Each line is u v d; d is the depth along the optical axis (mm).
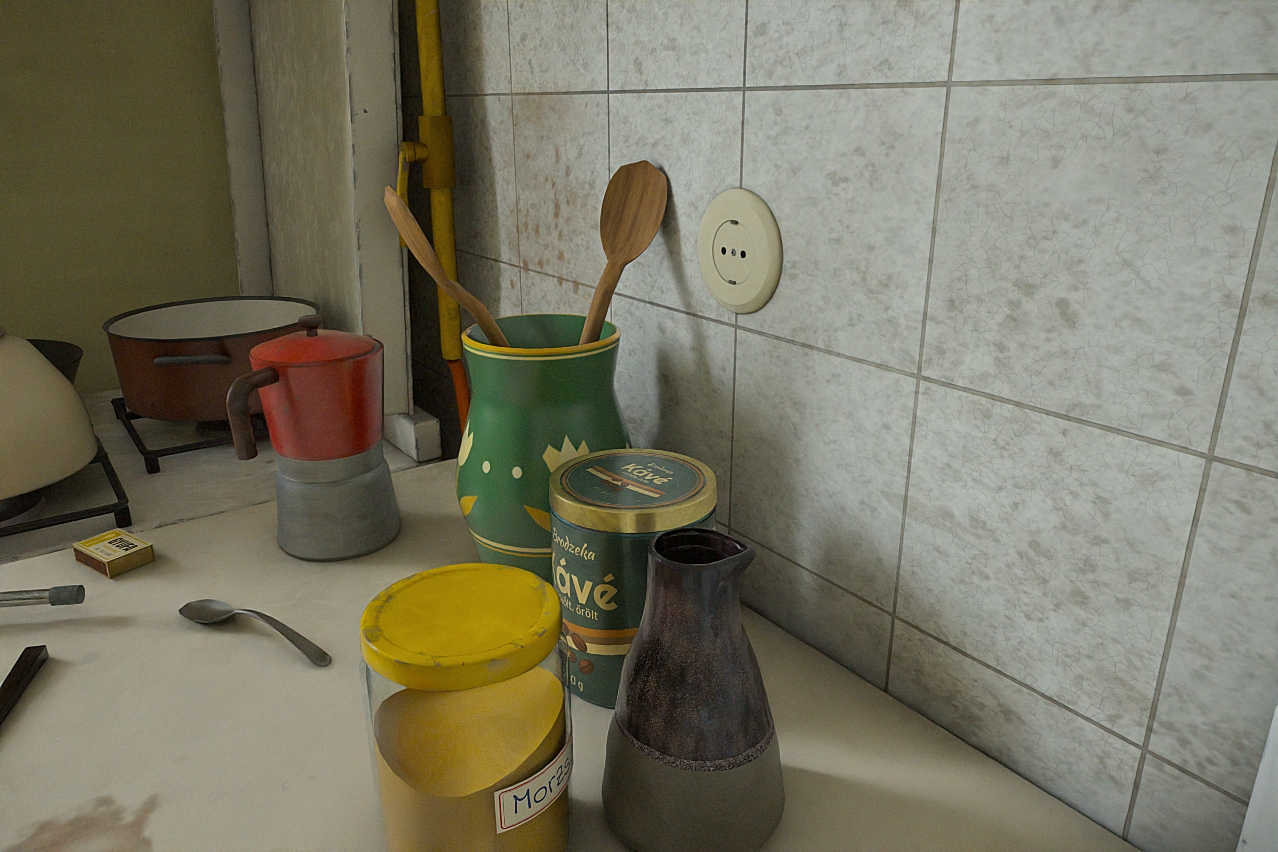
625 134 669
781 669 581
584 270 751
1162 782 429
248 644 609
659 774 415
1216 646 396
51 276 1188
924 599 525
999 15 419
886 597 549
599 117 691
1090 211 403
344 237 1016
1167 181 375
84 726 528
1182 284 378
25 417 787
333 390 677
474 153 868
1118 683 437
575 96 711
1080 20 390
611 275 642
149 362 942
